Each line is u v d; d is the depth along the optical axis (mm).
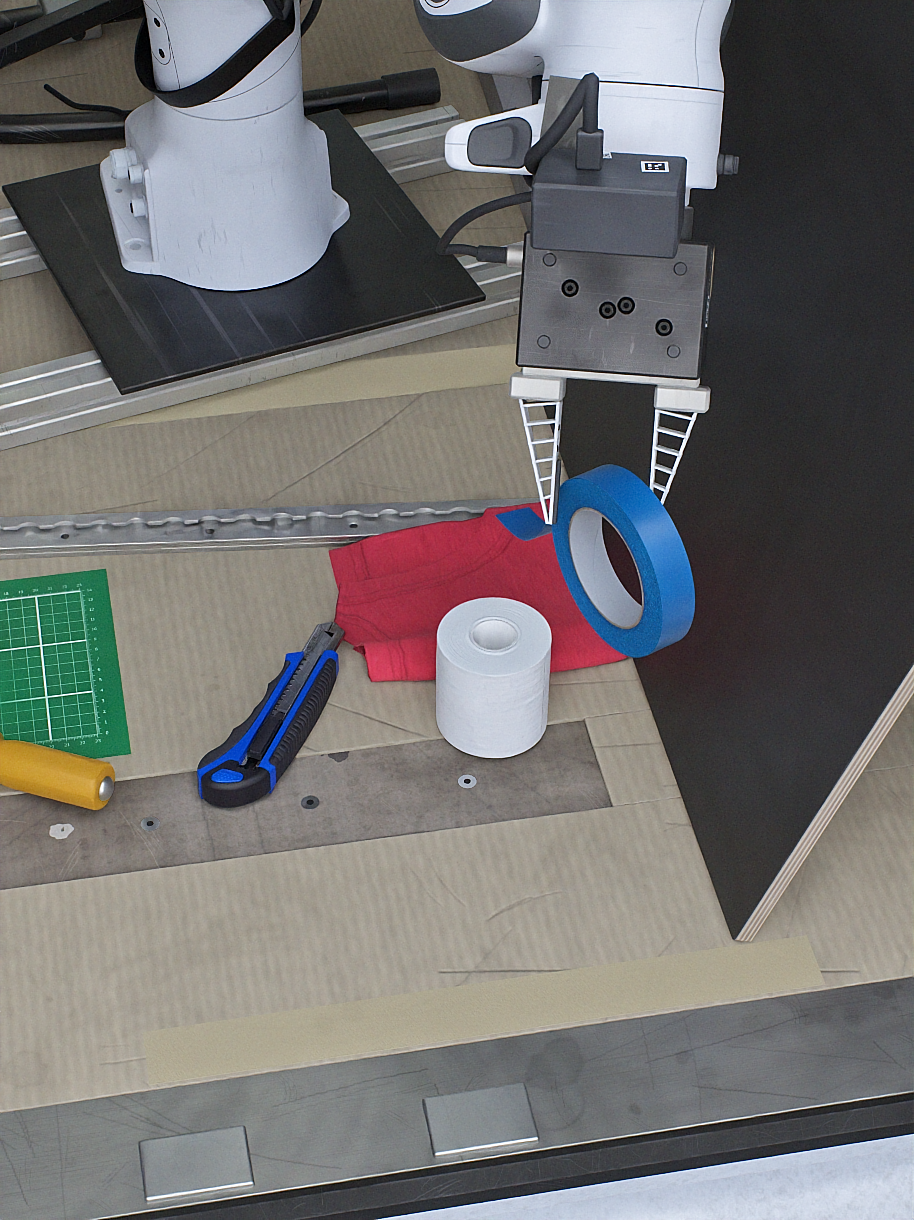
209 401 1862
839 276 1476
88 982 1456
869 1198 1429
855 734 1385
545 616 1676
